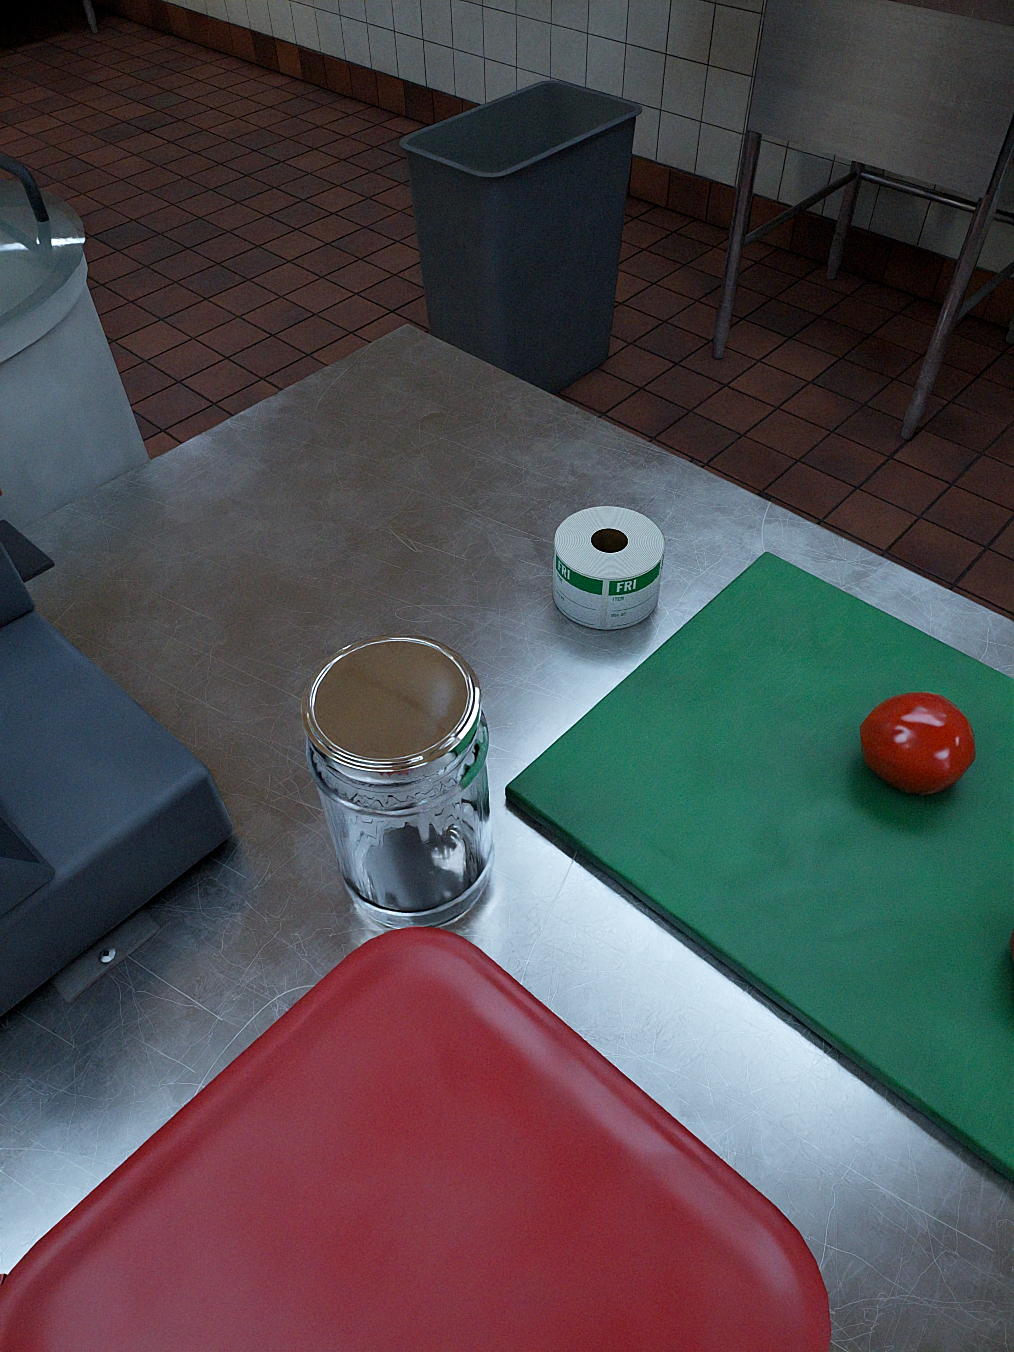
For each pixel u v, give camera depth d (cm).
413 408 90.4
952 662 67.0
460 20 338.7
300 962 54.7
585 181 216.2
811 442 238.2
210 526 79.7
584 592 69.0
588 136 207.2
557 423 88.5
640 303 284.0
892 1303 43.6
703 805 59.6
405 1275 28.2
